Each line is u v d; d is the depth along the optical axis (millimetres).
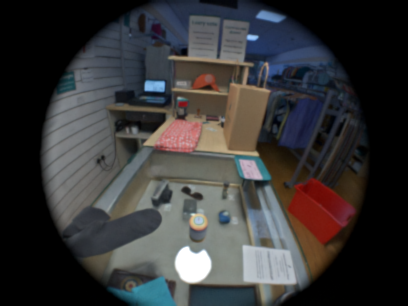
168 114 1339
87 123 1179
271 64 7573
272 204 450
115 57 1398
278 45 4972
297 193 1428
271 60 7647
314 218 1276
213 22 887
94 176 1335
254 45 5871
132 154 2048
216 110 1276
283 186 1948
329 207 1413
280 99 2012
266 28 3536
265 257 297
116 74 1479
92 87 1167
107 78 1346
